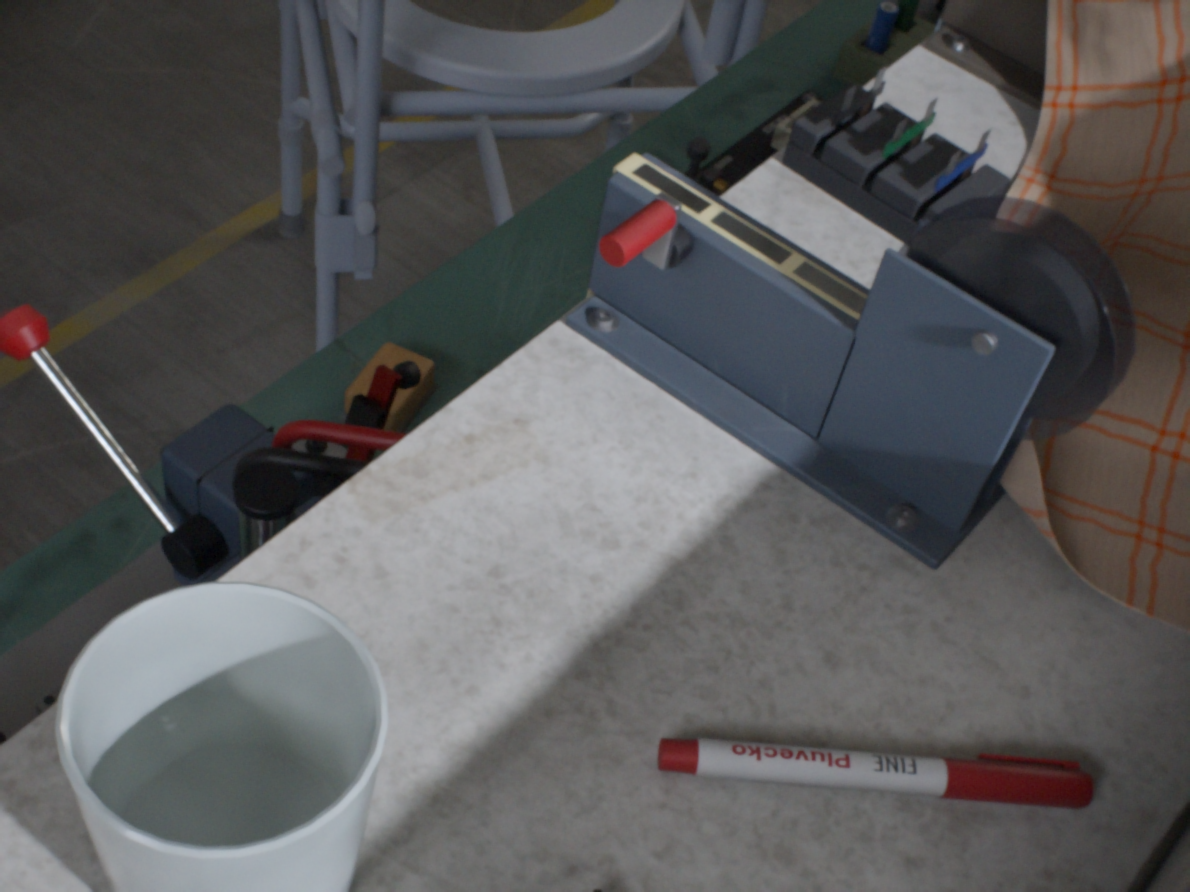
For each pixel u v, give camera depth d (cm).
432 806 48.0
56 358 216.6
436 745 49.3
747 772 48.9
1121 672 54.0
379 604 52.2
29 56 254.2
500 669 51.2
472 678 50.9
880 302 52.3
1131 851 49.9
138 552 100.4
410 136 217.5
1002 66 73.8
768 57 139.9
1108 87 69.6
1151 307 62.1
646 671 51.8
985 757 50.1
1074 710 52.9
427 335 114.7
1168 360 60.5
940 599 55.0
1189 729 52.9
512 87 169.0
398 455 56.1
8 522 199.3
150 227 234.0
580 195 125.9
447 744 49.3
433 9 274.3
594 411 58.5
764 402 58.7
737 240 55.9
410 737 49.3
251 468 65.9
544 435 57.5
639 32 174.9
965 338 50.9
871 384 54.7
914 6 137.2
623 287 60.0
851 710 51.8
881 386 54.5
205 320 224.0
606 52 172.0
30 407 210.9
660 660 52.1
